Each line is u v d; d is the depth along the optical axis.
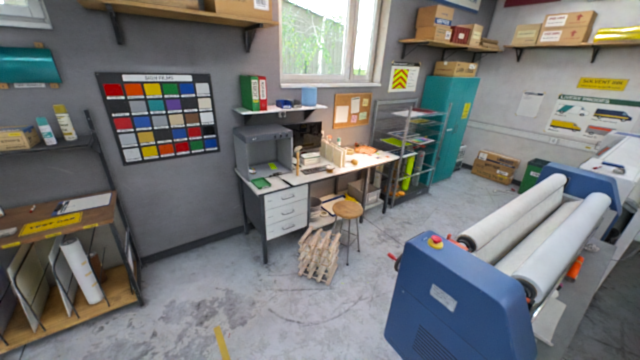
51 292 2.119
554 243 1.163
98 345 1.849
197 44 2.151
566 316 1.229
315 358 1.826
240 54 2.374
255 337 1.948
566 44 3.563
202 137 2.442
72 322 1.890
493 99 4.799
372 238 3.124
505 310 0.780
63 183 1.983
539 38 3.795
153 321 2.034
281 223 2.559
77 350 1.813
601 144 3.390
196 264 2.615
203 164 2.556
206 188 2.667
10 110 1.687
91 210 1.865
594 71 3.668
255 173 2.604
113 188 2.145
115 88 1.940
